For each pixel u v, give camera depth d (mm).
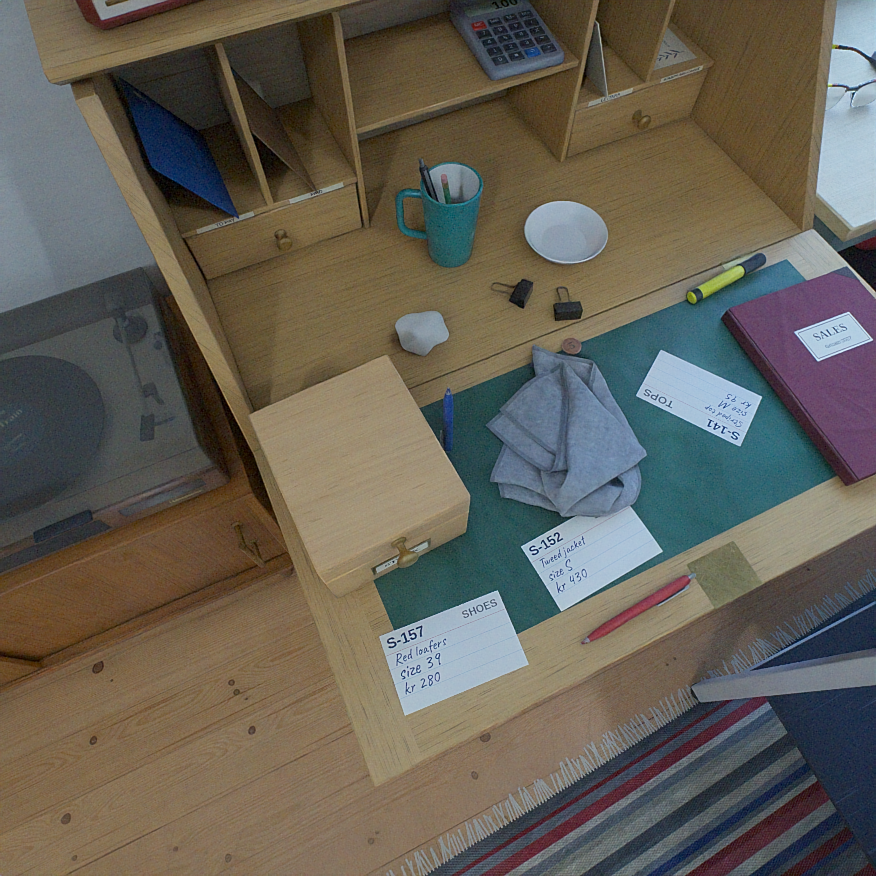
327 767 1189
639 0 769
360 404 576
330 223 786
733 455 669
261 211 724
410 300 765
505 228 818
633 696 1242
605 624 583
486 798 1165
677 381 709
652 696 1242
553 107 835
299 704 1239
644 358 725
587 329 744
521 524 635
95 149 779
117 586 981
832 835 1132
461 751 1200
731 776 1176
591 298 765
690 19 847
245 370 721
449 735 549
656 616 594
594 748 1200
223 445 877
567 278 779
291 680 1259
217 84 709
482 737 1211
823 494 649
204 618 1316
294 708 1236
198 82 733
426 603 600
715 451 671
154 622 1128
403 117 704
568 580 609
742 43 787
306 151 762
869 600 1321
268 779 1181
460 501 534
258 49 731
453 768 1187
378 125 699
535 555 620
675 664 1269
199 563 1046
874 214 818
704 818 1145
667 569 614
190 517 832
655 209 832
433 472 545
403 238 811
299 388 709
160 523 826
